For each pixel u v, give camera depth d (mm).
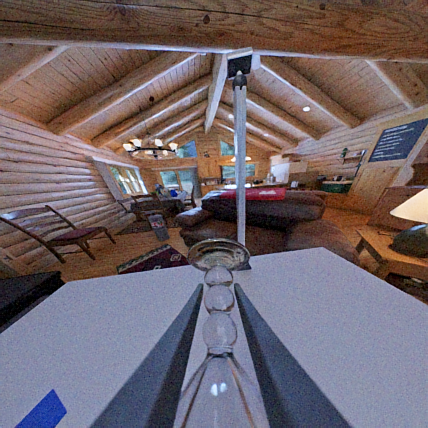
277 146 4896
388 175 1999
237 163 261
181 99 2564
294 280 367
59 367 224
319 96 2246
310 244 773
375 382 183
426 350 211
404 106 2035
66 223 1819
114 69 1610
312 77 2068
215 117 4053
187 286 374
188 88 2458
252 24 714
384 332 237
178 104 2913
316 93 2212
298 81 2091
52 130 1856
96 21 631
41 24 617
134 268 1360
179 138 4807
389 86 1769
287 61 1959
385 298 298
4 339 273
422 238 627
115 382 202
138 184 4442
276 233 1202
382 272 736
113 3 597
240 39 764
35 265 1412
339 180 2885
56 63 1303
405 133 1769
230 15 676
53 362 231
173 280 401
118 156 3475
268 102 2800
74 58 1333
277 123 3507
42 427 166
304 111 2812
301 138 3893
